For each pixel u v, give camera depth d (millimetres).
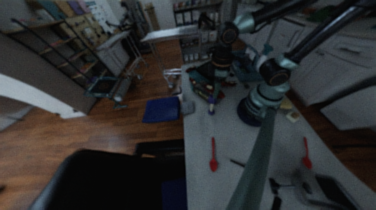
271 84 288
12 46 930
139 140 1254
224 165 386
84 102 1720
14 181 1109
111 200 335
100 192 307
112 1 2490
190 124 531
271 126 185
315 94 965
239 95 600
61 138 1463
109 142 1295
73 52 1579
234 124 490
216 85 327
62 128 1612
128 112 1598
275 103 332
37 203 208
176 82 1889
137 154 582
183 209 415
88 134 1434
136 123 1433
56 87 1291
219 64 268
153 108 596
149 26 3185
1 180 1151
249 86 612
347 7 141
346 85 778
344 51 689
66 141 1407
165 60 2550
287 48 1235
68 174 251
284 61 237
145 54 3063
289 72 242
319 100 1007
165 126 1329
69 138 1438
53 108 1469
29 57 1029
